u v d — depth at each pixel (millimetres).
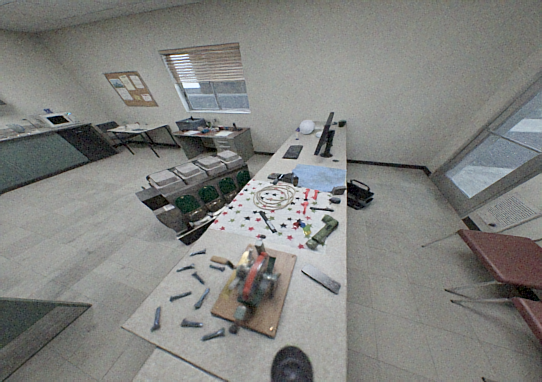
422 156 2589
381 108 2233
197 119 3104
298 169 1299
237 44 2134
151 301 559
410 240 1624
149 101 3232
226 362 433
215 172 1583
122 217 2045
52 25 2471
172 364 433
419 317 1116
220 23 2006
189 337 477
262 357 438
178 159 3478
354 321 1110
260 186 1118
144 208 2175
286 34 1917
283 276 594
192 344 464
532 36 1471
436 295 1221
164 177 1327
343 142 1772
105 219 2026
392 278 1333
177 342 469
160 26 2205
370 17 1644
